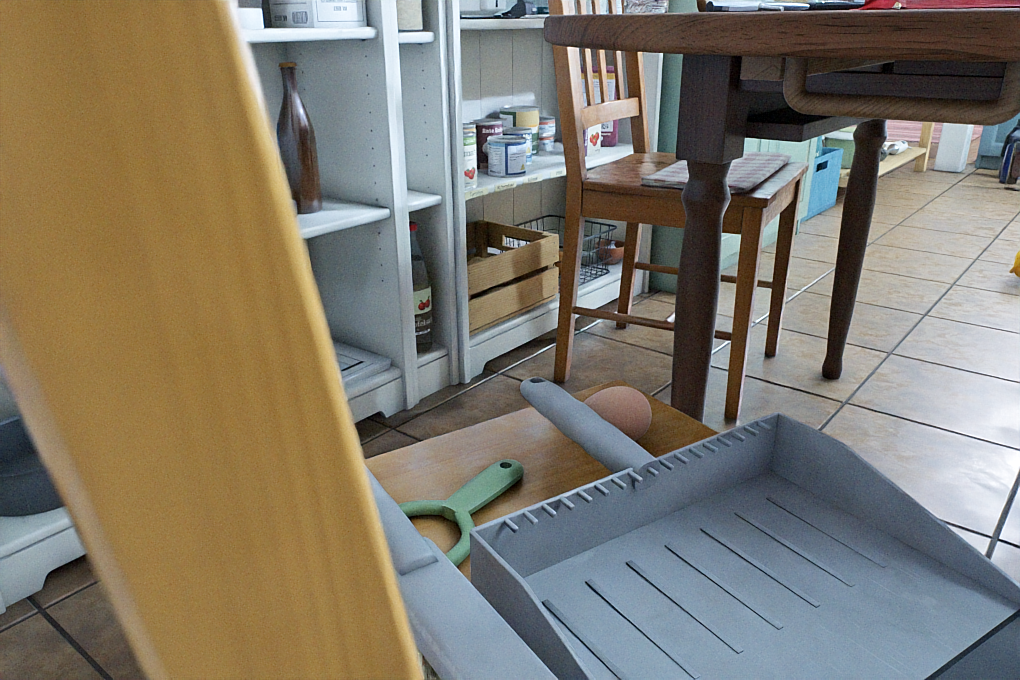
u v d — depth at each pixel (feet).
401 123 4.710
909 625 1.341
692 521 1.629
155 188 0.246
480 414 5.272
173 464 0.277
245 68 0.252
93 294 0.246
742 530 1.597
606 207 5.096
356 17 4.385
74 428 0.256
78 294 0.244
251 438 0.290
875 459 4.688
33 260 0.234
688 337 3.598
